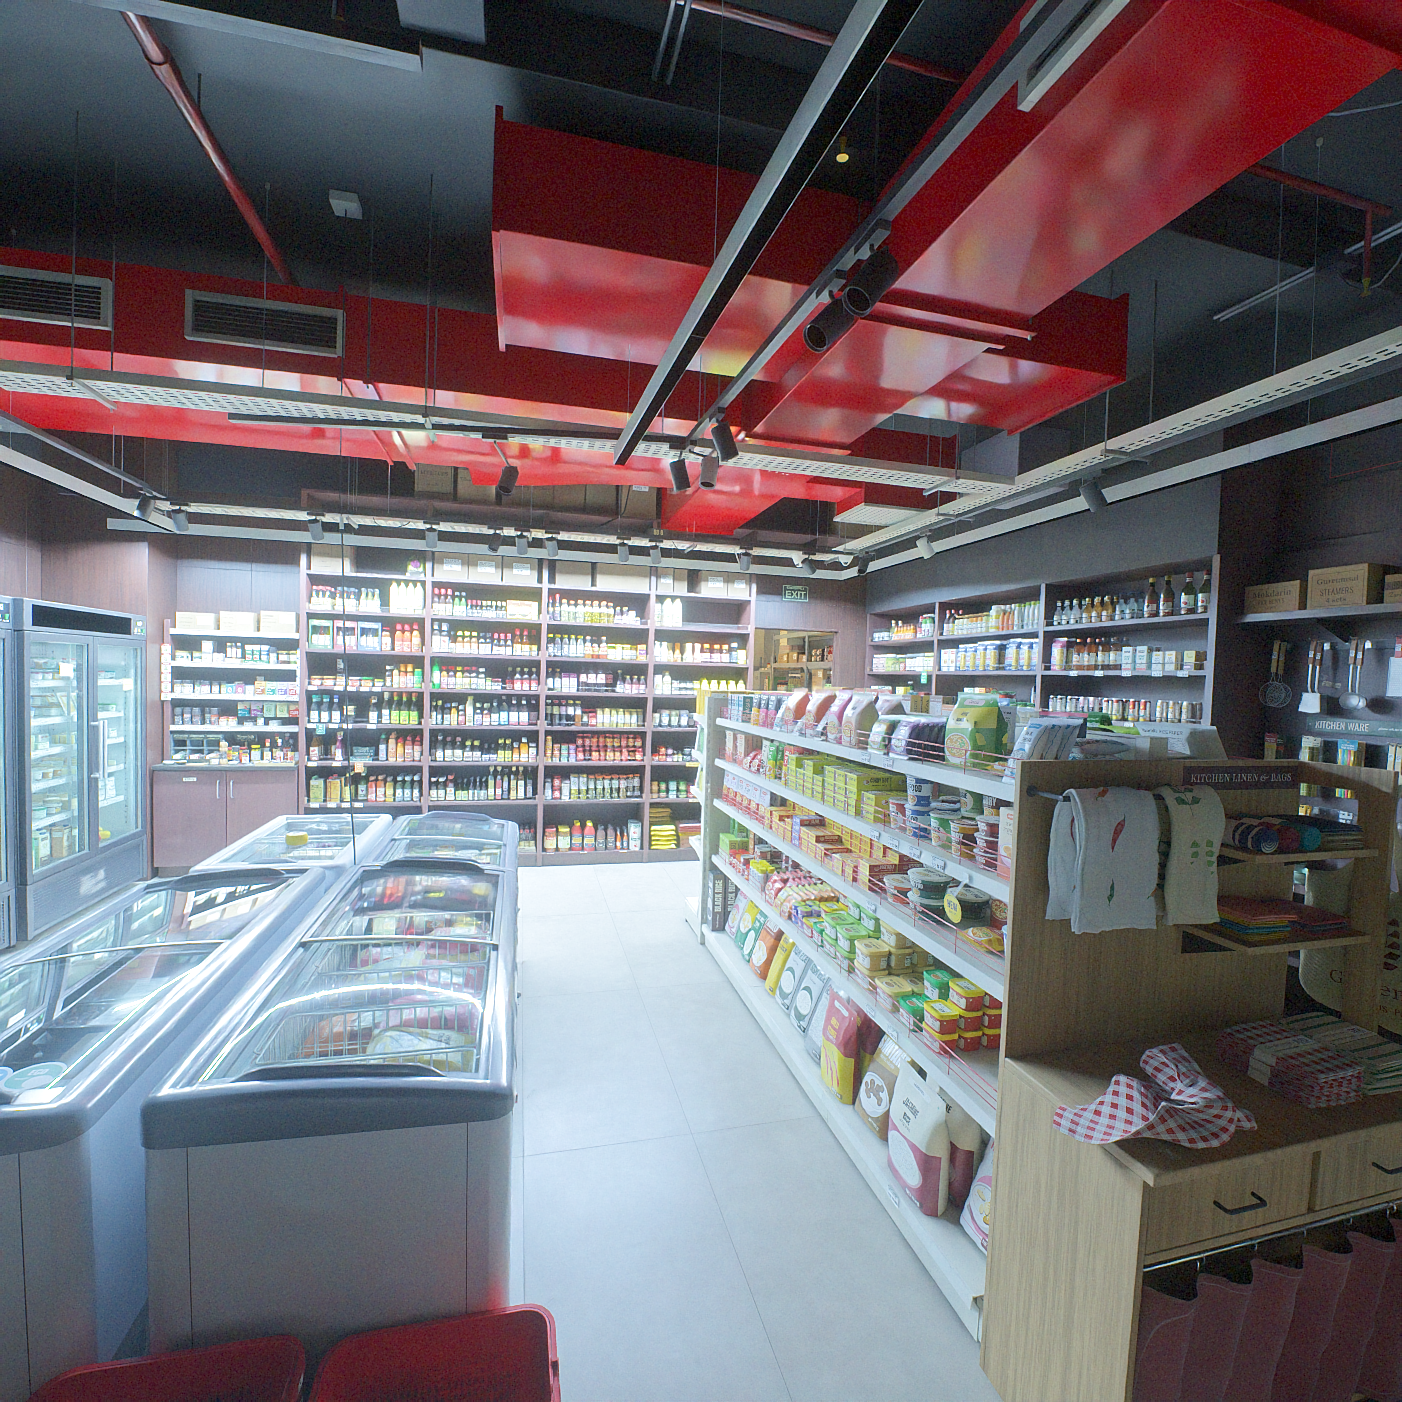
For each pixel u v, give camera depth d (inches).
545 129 82.42
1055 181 65.42
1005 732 77.76
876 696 141.16
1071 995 64.47
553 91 82.58
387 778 220.53
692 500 187.51
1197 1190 49.80
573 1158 92.18
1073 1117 54.08
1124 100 55.79
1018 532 189.90
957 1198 77.87
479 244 127.15
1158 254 109.62
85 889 172.18
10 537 179.18
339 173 109.14
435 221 120.76
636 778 243.83
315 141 102.36
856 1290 72.98
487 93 83.07
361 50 43.71
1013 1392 60.21
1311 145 96.19
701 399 135.08
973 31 81.71
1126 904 58.62
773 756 134.01
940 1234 74.09
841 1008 100.52
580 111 85.53
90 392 102.02
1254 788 69.01
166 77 75.95
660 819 250.34
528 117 86.66
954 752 80.82
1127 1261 49.41
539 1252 76.68
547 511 226.85
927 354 101.56
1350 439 125.28
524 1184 87.06
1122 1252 49.86
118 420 141.67
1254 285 116.66
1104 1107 54.23
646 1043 122.23
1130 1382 49.17
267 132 100.66
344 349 118.54
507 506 223.61
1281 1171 51.94
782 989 125.48
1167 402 163.44
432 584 222.15
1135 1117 52.55
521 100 84.03
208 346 113.65
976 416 130.30
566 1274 73.91
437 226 122.14
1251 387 93.44
